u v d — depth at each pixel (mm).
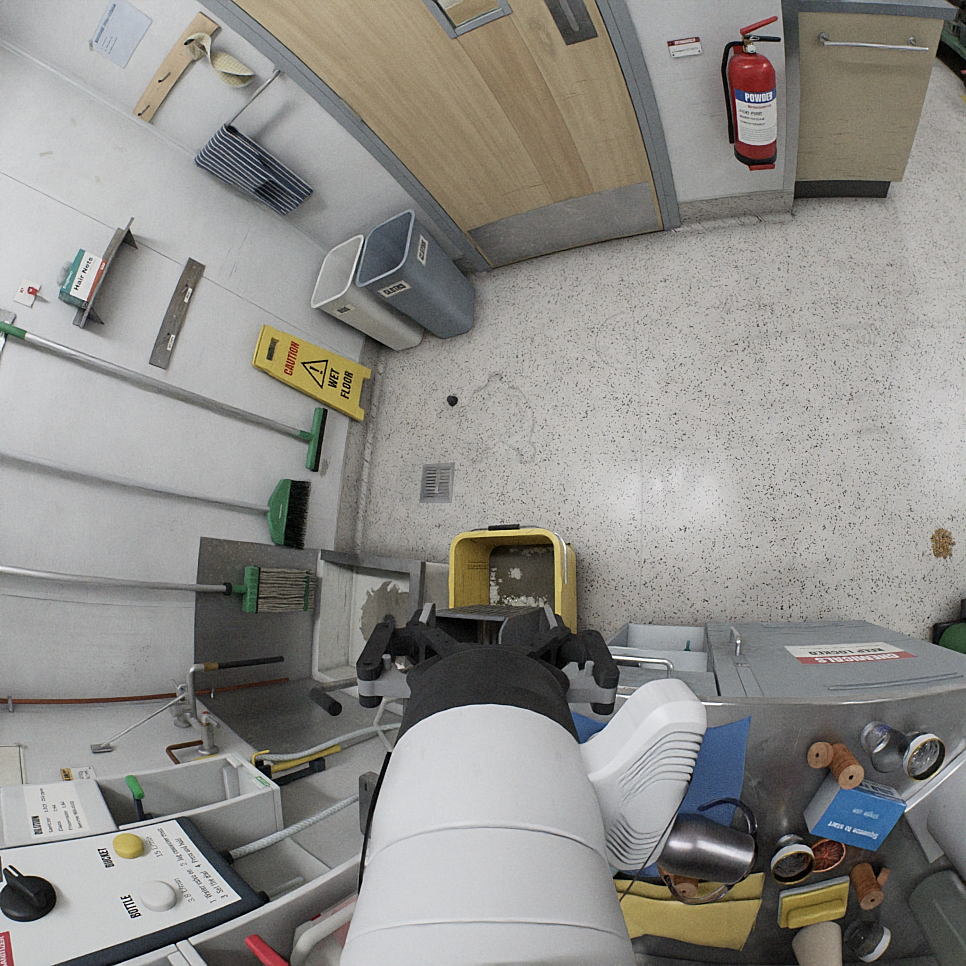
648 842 107
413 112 1021
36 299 662
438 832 73
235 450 1374
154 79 647
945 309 846
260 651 1391
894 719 276
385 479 1931
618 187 1294
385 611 1700
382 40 741
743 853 279
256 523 1445
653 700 113
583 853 70
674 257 1445
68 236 710
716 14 544
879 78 524
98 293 853
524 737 107
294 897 314
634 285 1510
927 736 221
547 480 1531
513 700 127
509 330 1760
